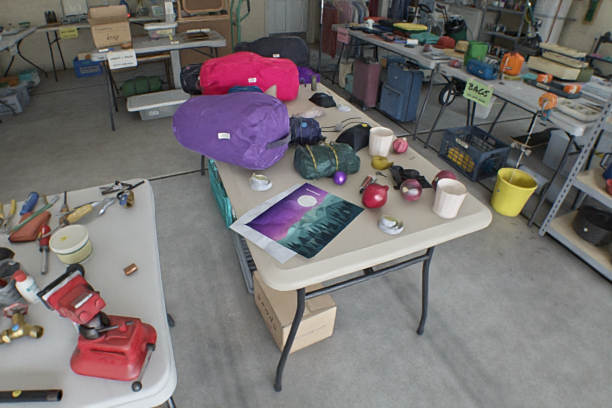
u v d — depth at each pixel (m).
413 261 1.157
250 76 1.564
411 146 2.977
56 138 3.025
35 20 4.587
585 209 1.880
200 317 1.542
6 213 0.952
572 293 1.655
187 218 2.117
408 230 0.938
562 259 1.863
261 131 1.054
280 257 0.848
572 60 2.460
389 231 0.923
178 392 1.250
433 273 1.786
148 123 3.280
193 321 1.522
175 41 2.936
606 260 1.716
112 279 0.769
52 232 0.892
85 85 4.350
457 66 2.441
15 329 0.611
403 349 1.425
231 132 1.068
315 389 1.283
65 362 0.595
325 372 1.342
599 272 1.783
